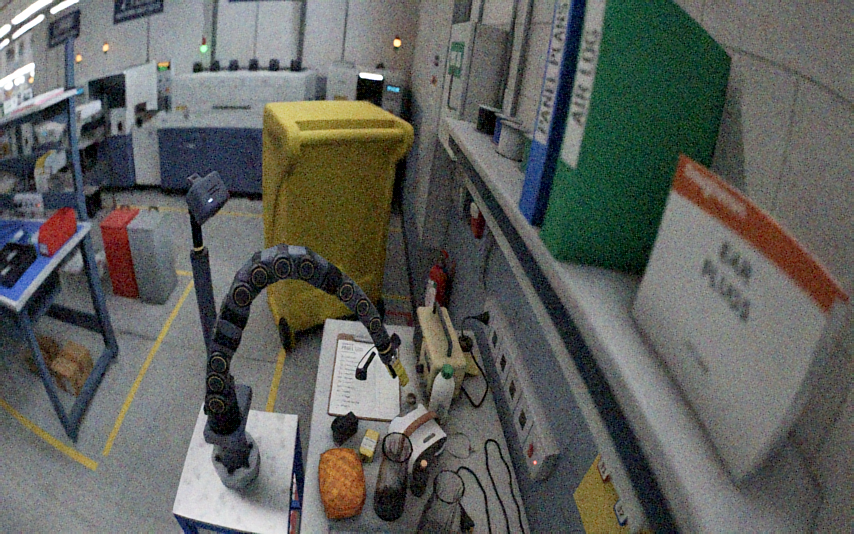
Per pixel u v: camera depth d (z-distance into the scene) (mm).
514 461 945
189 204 652
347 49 4309
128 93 3267
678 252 258
